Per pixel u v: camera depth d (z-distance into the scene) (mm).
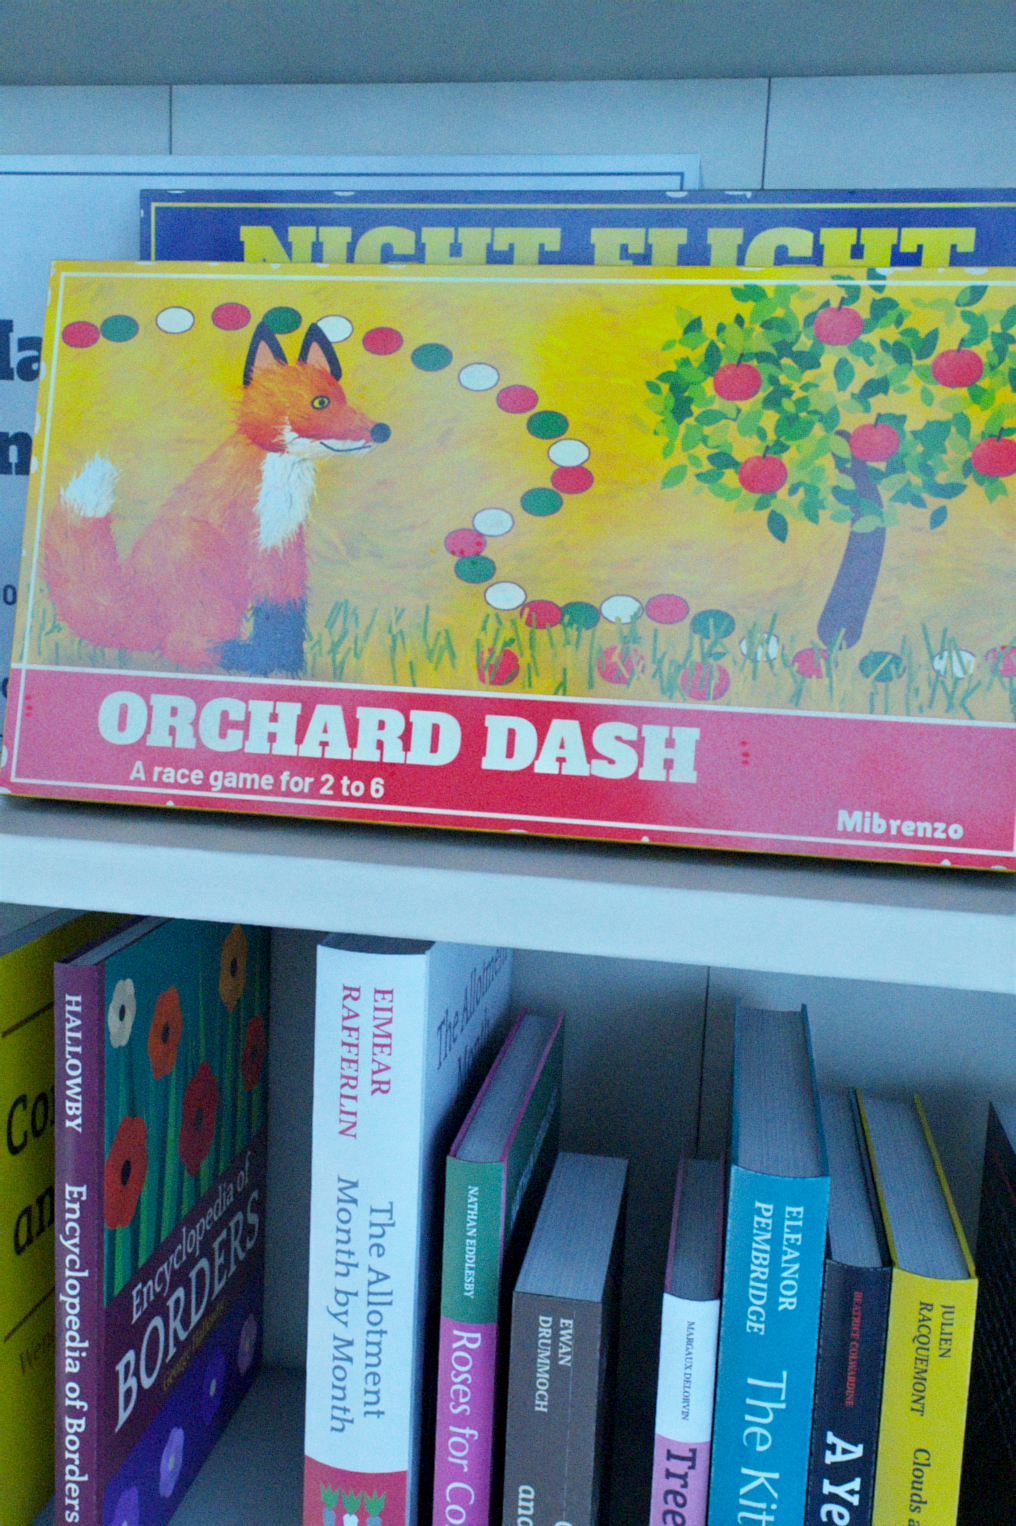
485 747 520
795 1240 522
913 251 548
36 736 549
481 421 530
